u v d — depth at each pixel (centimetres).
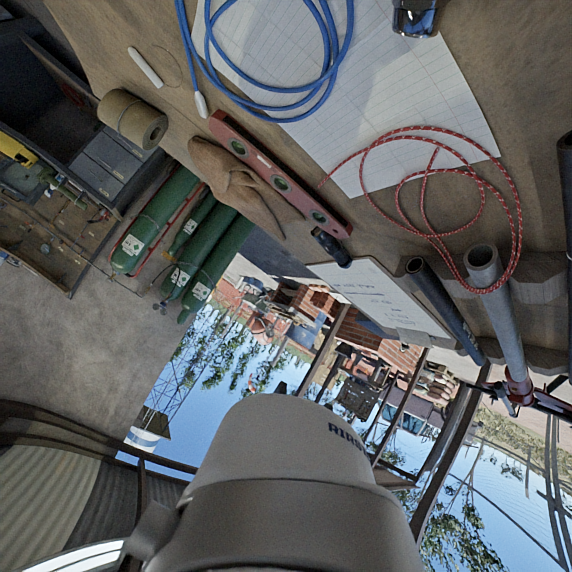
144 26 17.7
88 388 199.3
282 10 12.5
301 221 38.8
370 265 39.5
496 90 10.5
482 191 16.6
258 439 7.4
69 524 134.5
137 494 177.6
